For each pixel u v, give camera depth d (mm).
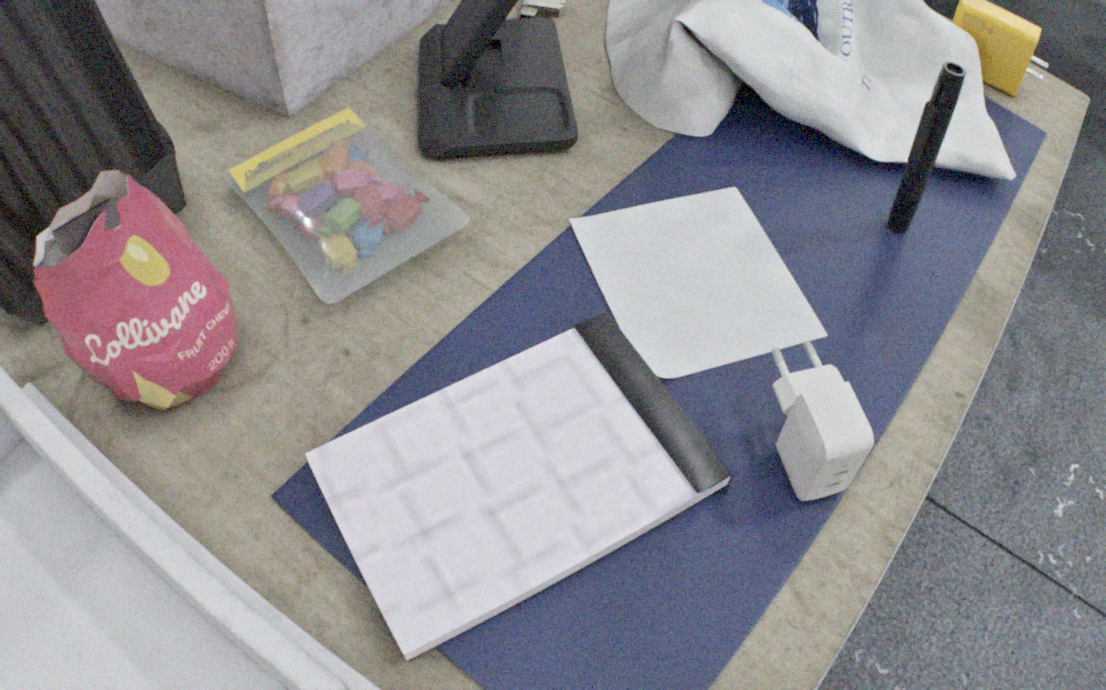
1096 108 1937
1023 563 1198
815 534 398
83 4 362
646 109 565
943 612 1155
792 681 357
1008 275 504
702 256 498
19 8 331
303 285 481
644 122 571
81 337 357
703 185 534
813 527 400
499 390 429
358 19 574
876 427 434
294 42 532
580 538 384
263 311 469
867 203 532
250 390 438
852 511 407
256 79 555
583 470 404
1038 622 1139
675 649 364
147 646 325
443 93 566
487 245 501
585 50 620
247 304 472
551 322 467
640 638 367
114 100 413
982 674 1095
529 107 561
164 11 562
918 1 572
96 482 309
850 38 595
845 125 536
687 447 410
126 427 422
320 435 424
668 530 398
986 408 1367
